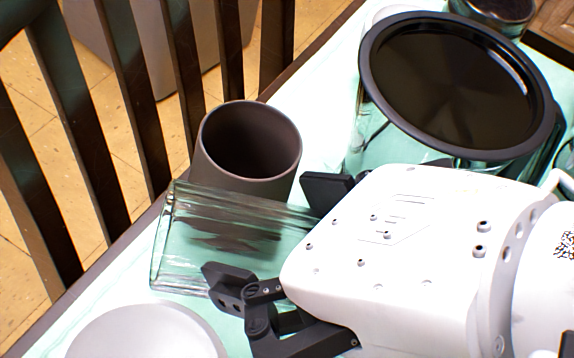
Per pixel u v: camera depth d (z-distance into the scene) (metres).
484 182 0.307
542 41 2.026
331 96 0.686
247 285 0.333
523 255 0.244
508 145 0.428
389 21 0.477
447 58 0.477
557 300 0.231
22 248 1.350
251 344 0.306
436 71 0.466
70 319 0.495
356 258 0.293
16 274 1.315
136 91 0.631
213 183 0.481
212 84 1.719
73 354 0.426
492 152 0.420
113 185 0.644
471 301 0.250
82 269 0.610
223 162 0.569
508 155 0.421
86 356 0.445
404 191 0.324
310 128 0.655
